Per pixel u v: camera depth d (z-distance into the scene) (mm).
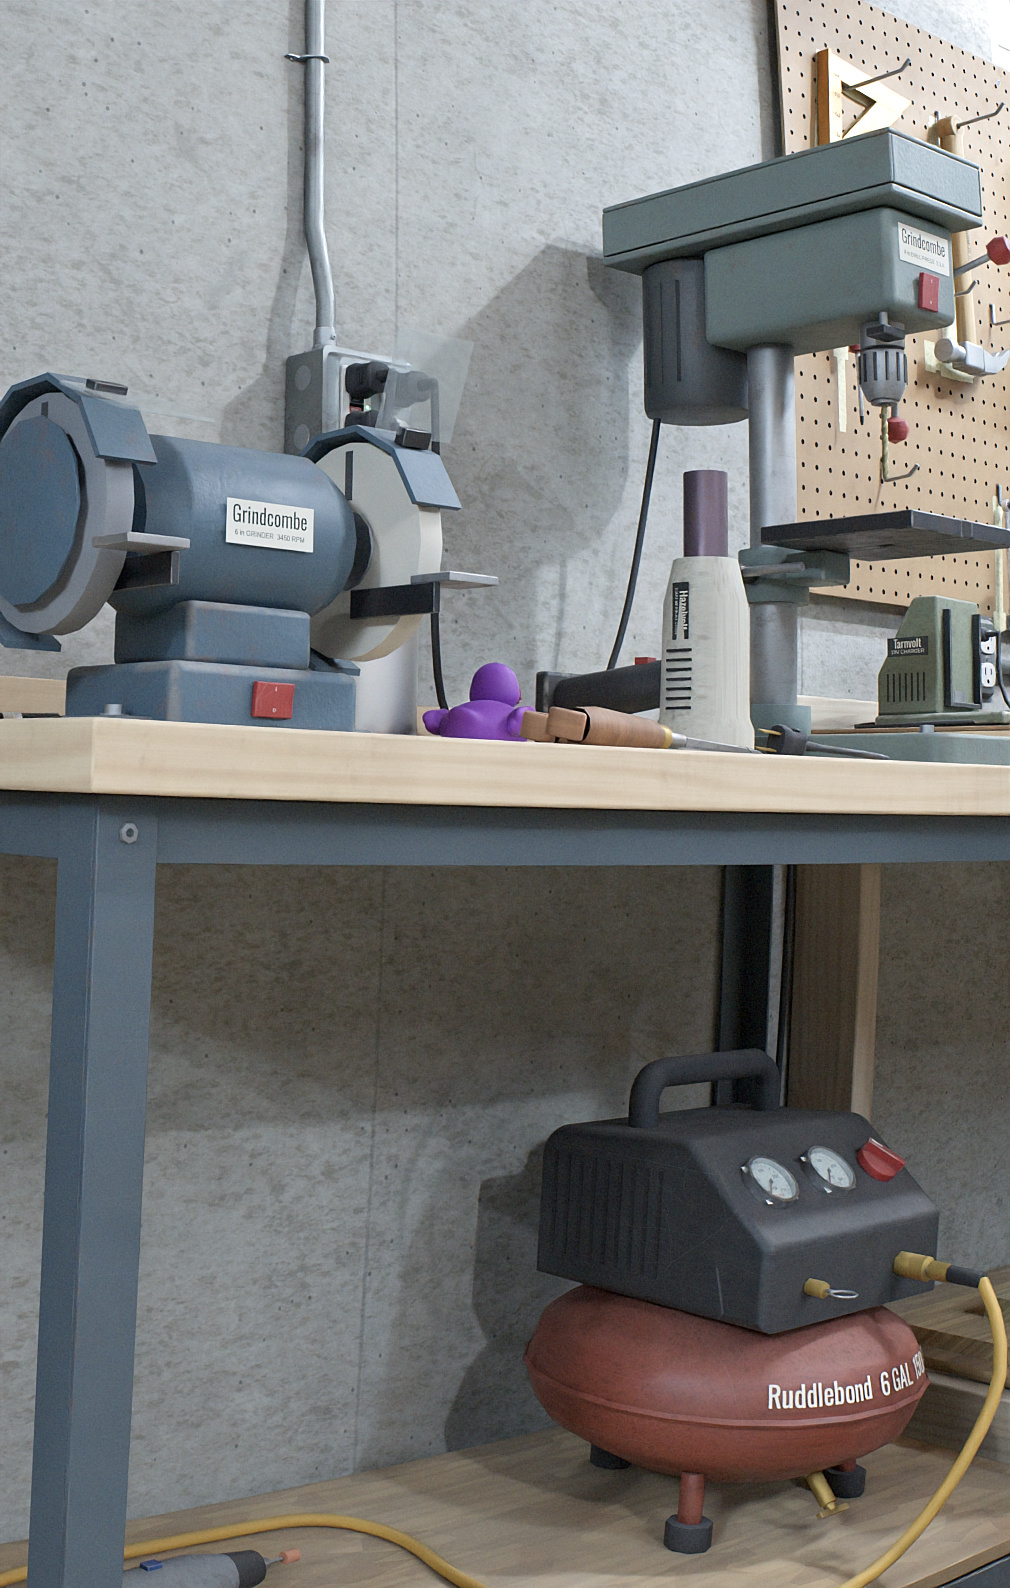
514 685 1467
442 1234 1746
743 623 1477
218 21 1710
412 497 1280
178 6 1689
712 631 1468
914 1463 1626
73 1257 984
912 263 1625
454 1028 1767
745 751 1350
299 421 1692
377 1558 1453
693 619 1475
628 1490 1598
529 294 1881
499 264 1863
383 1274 1707
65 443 1187
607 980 1873
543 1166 1640
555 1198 1619
